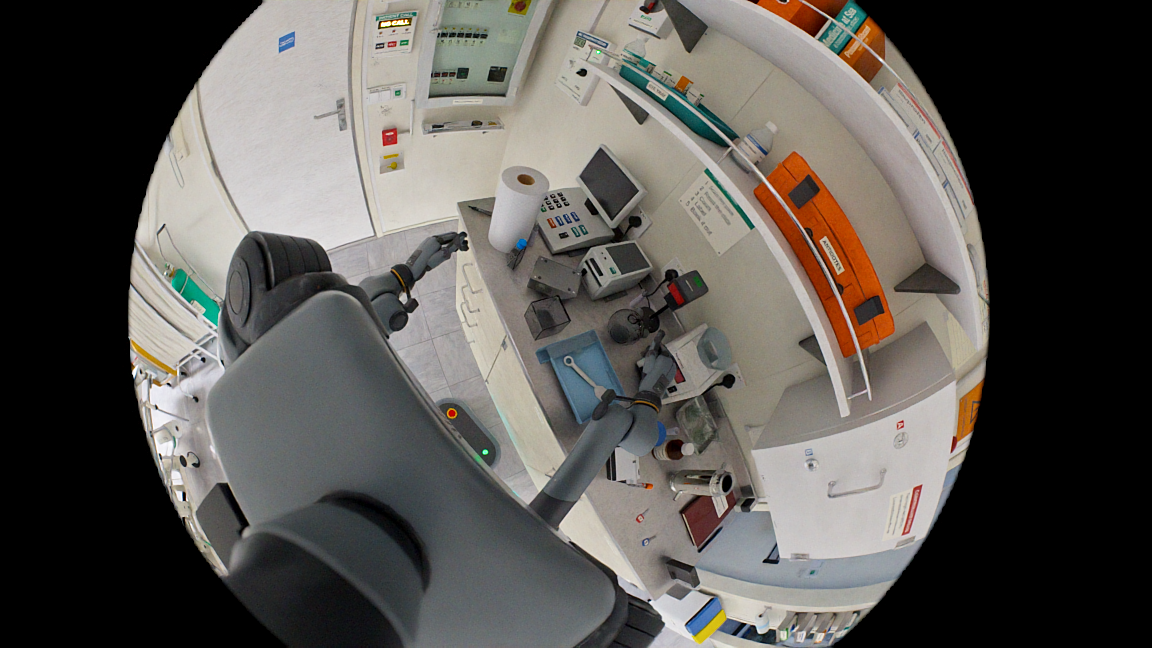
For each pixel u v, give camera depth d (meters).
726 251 0.619
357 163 1.015
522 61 0.851
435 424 0.123
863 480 0.167
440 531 0.085
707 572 1.012
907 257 0.178
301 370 0.089
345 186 1.085
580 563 0.108
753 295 0.584
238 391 0.063
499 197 0.615
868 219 0.254
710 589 0.848
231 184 0.459
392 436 0.098
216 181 0.345
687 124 0.403
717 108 0.468
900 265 0.201
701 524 0.571
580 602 0.084
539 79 0.988
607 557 0.653
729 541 1.249
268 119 0.414
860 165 0.223
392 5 0.359
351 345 0.109
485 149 1.430
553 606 0.079
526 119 1.201
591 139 0.892
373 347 0.120
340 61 0.466
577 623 0.074
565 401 0.640
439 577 0.072
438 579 0.071
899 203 0.161
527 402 0.763
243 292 0.095
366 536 0.050
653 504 0.583
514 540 0.097
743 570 0.868
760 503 0.614
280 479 0.060
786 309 0.507
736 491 0.678
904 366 0.166
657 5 0.354
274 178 0.689
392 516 0.079
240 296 0.095
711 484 0.489
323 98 0.569
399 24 0.459
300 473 0.068
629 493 0.581
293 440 0.073
